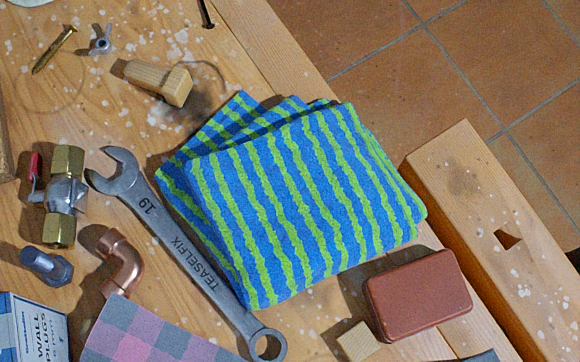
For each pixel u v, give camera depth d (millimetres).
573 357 552
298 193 549
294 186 550
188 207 557
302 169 554
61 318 523
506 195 591
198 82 608
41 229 562
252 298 521
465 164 597
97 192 574
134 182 571
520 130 1546
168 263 560
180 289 554
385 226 551
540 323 559
